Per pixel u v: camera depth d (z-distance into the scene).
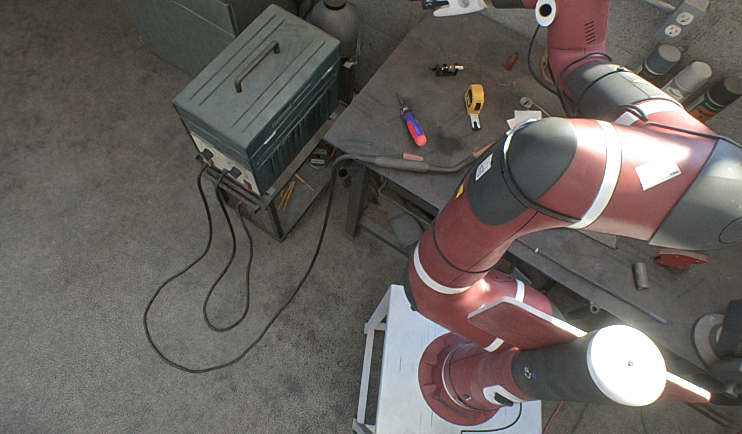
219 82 1.266
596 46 0.675
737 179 0.357
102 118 2.201
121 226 1.994
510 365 0.656
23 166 2.081
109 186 2.065
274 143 1.341
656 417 1.801
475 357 0.819
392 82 1.312
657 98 0.491
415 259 0.660
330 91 1.494
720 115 1.273
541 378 0.564
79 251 1.941
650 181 0.360
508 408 0.997
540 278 1.777
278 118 1.266
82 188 2.054
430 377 1.005
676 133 0.397
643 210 0.370
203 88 1.255
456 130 1.259
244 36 1.334
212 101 1.240
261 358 1.810
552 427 1.767
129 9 2.026
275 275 1.944
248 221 1.896
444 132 1.254
